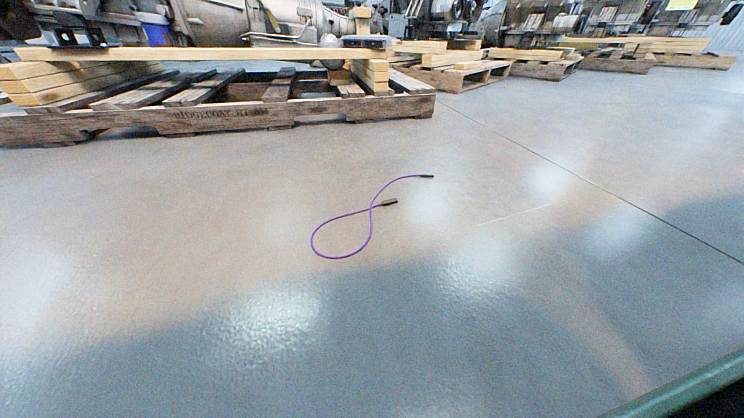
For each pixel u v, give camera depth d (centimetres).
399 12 190.9
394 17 184.8
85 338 31.5
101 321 33.3
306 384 27.4
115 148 80.3
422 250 44.2
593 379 28.1
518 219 51.7
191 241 45.7
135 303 35.4
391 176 66.7
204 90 96.3
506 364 29.2
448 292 37.1
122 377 28.0
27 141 77.4
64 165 70.2
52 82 78.6
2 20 73.5
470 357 29.8
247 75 153.1
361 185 62.7
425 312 34.5
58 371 28.5
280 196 58.2
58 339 31.4
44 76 76.7
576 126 102.8
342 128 99.2
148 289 37.3
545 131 97.5
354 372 28.4
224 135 91.2
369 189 61.1
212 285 37.9
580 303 35.9
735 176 67.8
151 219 50.9
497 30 224.1
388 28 192.8
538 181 65.0
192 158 74.8
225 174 66.8
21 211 52.8
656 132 96.9
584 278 39.5
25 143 77.5
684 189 62.1
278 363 29.1
